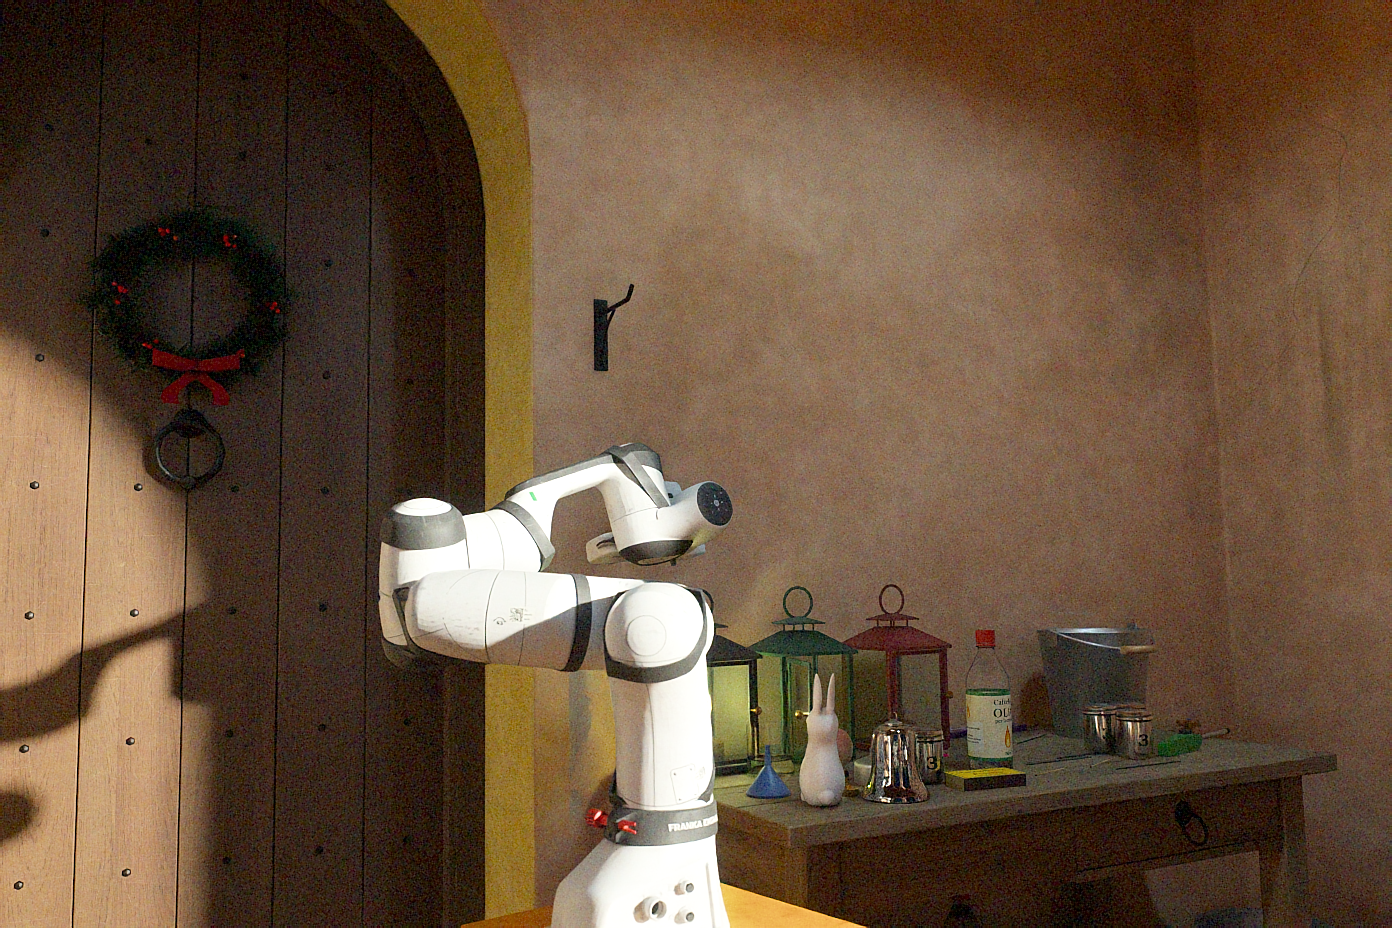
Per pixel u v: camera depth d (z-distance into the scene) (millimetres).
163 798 2092
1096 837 1889
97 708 2058
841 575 2399
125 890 2051
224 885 2124
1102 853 1891
